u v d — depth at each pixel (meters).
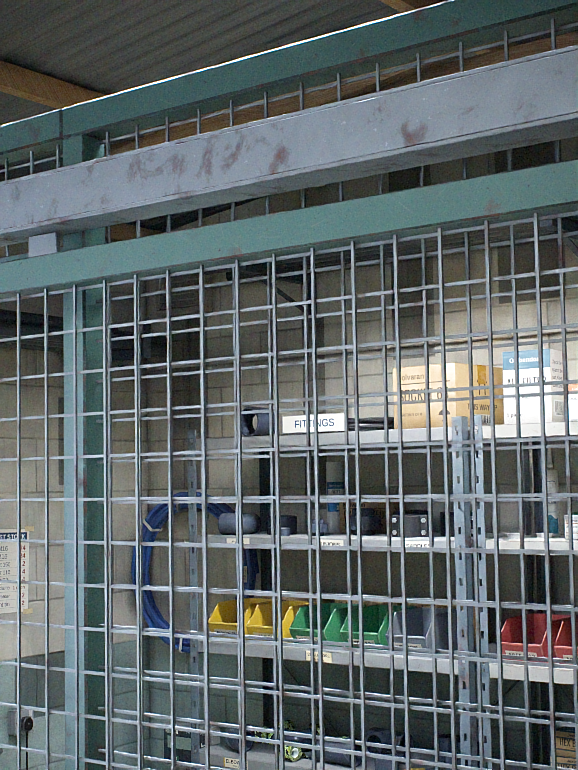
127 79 3.726
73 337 1.486
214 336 4.960
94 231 1.565
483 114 1.136
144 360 5.163
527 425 3.632
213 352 4.959
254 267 4.376
